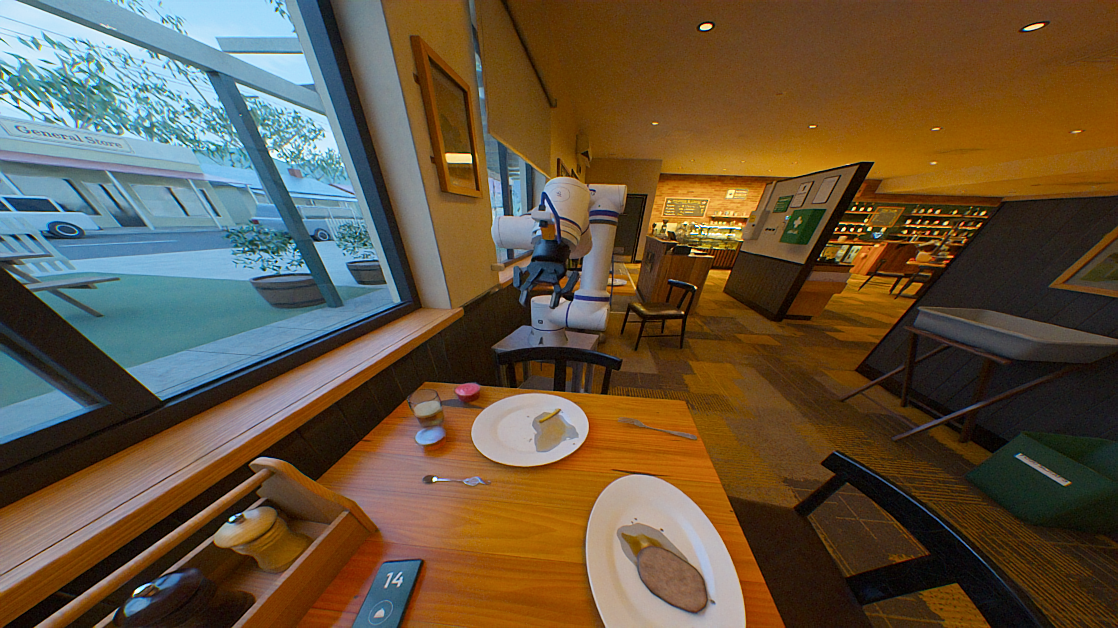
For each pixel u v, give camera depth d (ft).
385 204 3.023
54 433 1.284
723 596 1.302
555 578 1.387
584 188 1.904
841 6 6.111
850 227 28.935
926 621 2.857
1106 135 13.037
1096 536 3.740
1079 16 6.130
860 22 6.559
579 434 2.237
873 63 8.145
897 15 6.303
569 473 1.963
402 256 3.374
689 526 1.611
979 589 1.504
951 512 3.986
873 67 8.344
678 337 9.726
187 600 1.001
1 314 1.140
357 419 2.423
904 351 6.726
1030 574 3.290
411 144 2.761
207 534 1.510
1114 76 8.322
